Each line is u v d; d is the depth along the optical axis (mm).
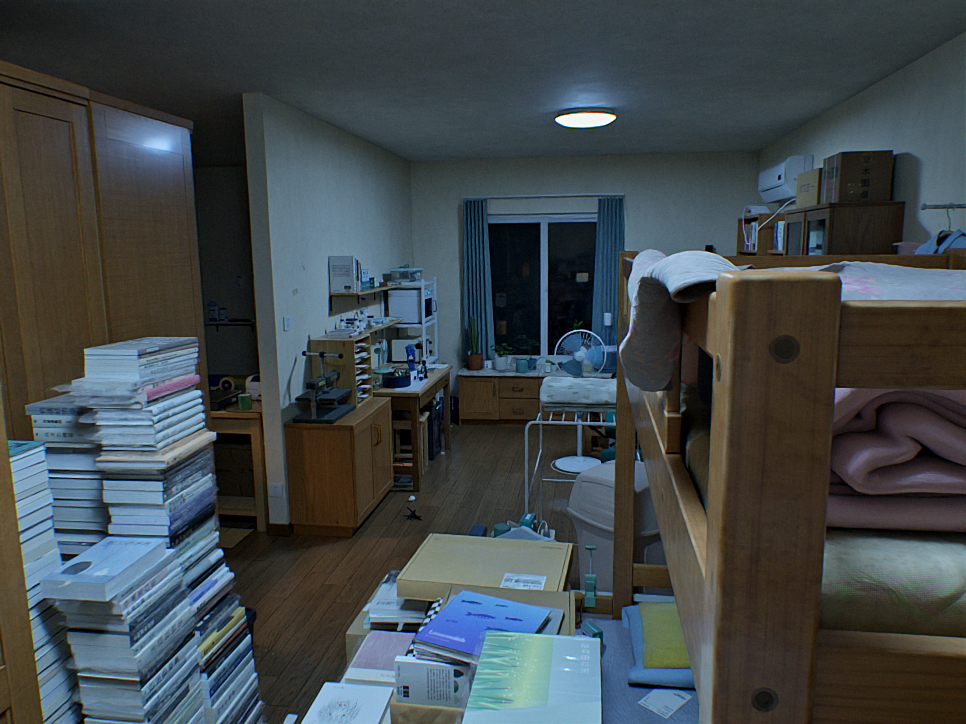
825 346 453
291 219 4315
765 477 472
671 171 6716
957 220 2977
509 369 6972
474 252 7029
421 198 7125
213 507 1815
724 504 481
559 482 5246
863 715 505
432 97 4108
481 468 5602
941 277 1080
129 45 2985
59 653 1485
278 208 4135
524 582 1637
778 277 452
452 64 3374
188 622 1618
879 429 611
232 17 2648
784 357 457
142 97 3996
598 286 6942
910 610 540
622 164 6775
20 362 2012
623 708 2140
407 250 7015
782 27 2851
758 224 5330
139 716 1461
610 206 6777
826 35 2965
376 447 4619
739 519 479
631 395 1764
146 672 1462
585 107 4458
